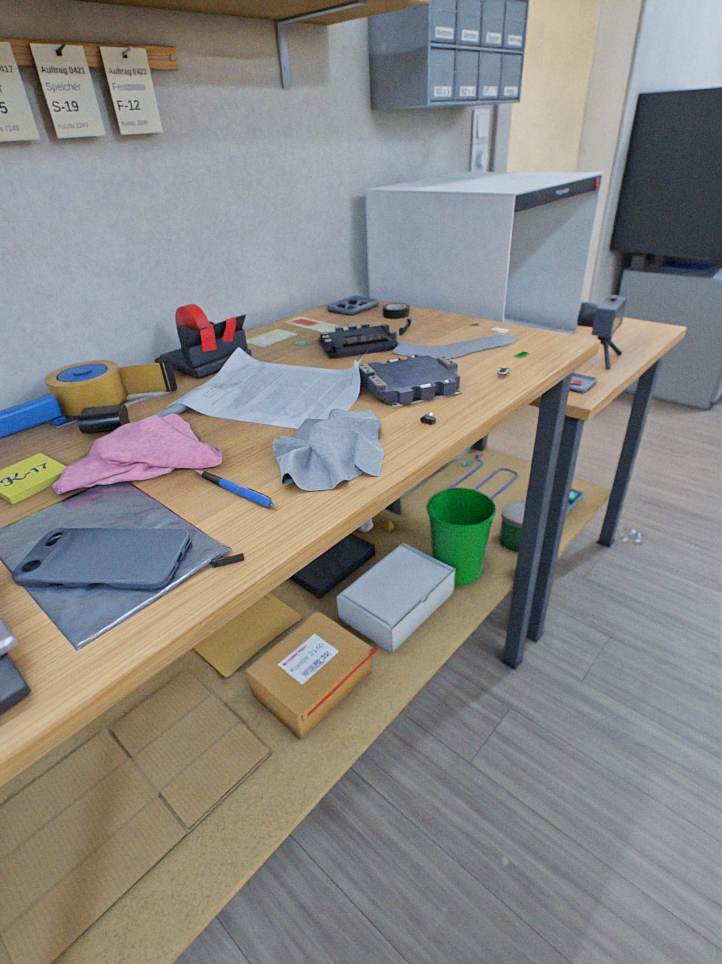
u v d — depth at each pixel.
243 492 0.618
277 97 1.053
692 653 1.476
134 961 0.750
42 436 0.783
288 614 1.266
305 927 1.015
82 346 0.941
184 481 0.660
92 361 0.880
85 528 0.569
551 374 0.874
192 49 0.910
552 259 1.433
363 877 1.077
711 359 2.545
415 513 1.741
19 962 0.750
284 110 1.073
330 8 0.914
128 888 0.817
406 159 1.369
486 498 1.282
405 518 1.558
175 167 0.955
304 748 0.995
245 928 1.018
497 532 1.639
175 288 1.031
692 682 1.402
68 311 0.906
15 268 0.830
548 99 2.604
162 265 0.997
